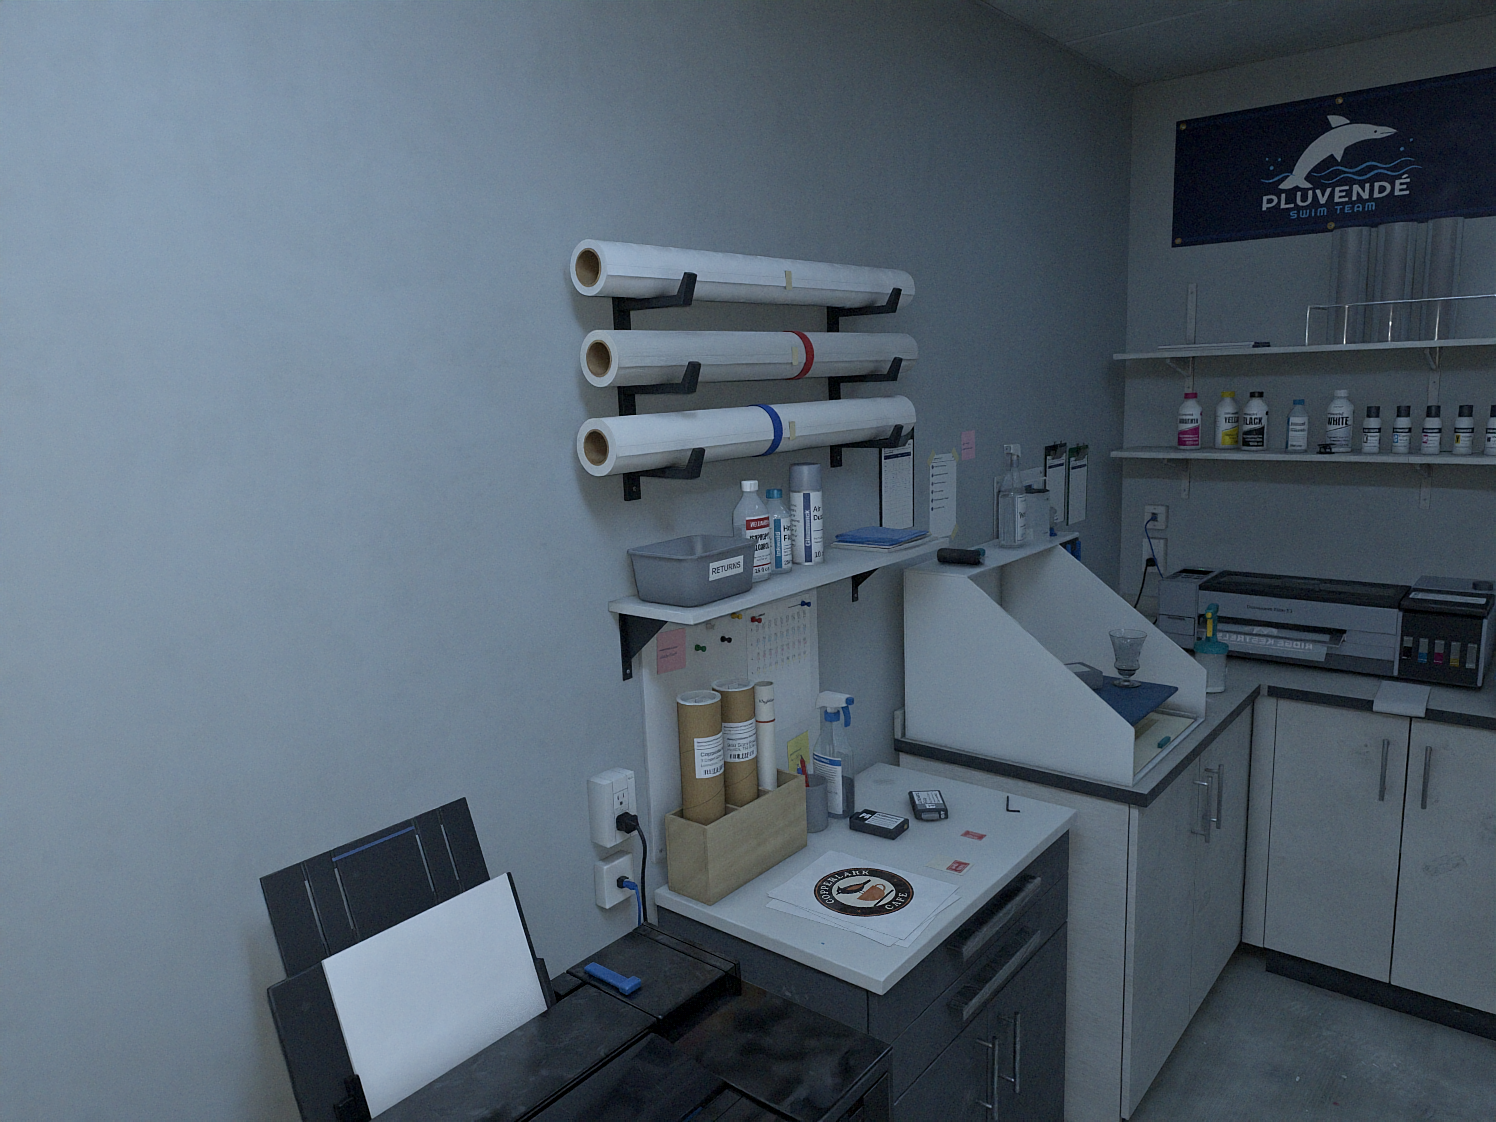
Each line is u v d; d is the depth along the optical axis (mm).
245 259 1283
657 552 1846
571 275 1626
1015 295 2928
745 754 1934
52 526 1147
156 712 1248
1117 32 2886
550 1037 1391
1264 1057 2699
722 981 1527
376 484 1447
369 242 1408
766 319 2080
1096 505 3539
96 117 1146
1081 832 2304
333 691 1423
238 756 1329
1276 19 2835
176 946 1290
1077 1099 2423
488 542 1602
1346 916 2861
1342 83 3099
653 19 1775
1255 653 3075
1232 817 2853
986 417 2855
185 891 1292
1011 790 2398
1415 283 3067
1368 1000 2908
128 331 1189
